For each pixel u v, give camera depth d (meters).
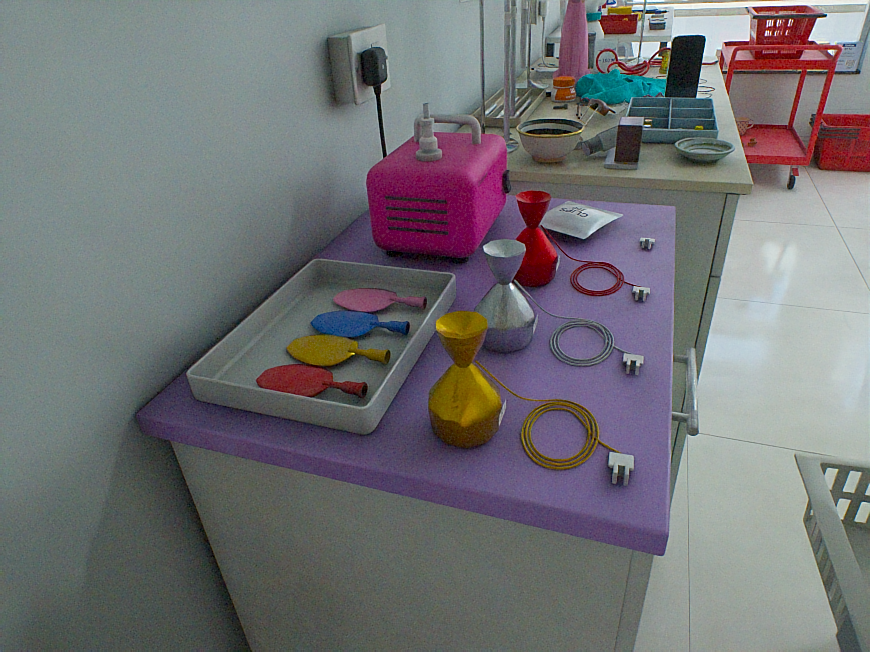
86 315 0.475
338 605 0.608
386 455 0.472
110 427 0.512
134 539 0.555
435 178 0.690
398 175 0.704
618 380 0.536
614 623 0.477
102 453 0.507
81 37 0.440
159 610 0.600
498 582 0.500
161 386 0.563
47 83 0.420
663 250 0.751
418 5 1.019
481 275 0.721
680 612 1.230
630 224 0.824
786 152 3.192
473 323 0.451
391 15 0.925
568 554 0.453
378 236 0.753
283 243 0.725
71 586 0.495
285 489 0.532
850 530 0.909
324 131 0.782
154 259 0.534
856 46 3.321
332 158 0.810
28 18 0.402
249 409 0.523
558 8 2.289
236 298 0.652
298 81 0.711
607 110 1.242
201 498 0.588
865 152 3.262
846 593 0.705
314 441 0.490
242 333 0.600
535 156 1.072
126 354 0.518
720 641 1.176
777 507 1.439
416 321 0.634
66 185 0.444
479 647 0.561
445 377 0.465
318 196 0.788
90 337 0.481
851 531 0.907
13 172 0.406
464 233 0.712
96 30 0.451
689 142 1.071
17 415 0.431
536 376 0.547
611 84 1.479
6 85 0.394
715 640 1.178
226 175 0.611
